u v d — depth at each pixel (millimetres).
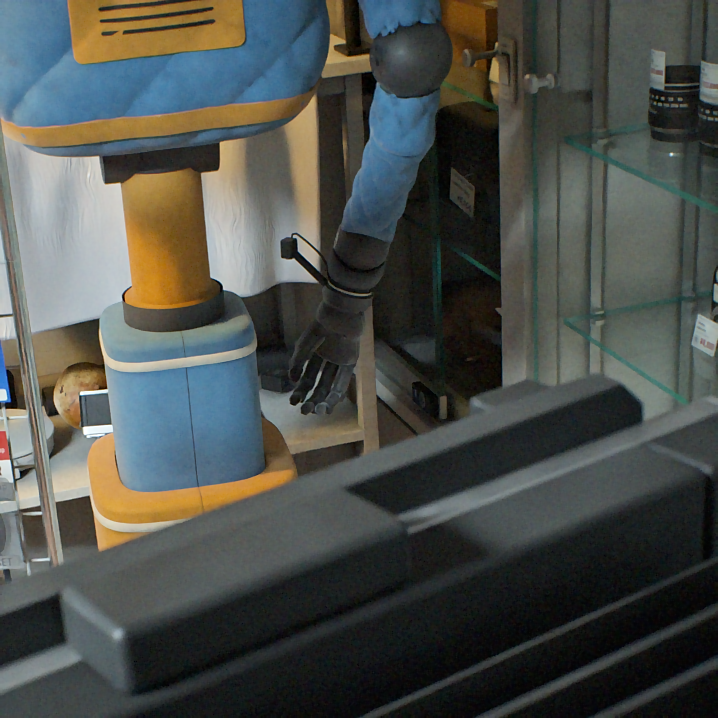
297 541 248
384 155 2015
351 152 2490
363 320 2223
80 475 2622
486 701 255
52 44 1832
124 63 1848
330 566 245
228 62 1861
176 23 1833
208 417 2128
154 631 232
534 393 315
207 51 1853
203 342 2087
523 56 2212
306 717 251
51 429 2696
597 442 294
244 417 2142
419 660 260
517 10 2198
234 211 2441
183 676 239
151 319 2105
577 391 293
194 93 1881
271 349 2907
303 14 1865
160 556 248
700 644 266
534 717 251
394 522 251
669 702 254
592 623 263
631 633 268
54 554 1482
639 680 261
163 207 2052
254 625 241
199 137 1930
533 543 266
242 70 1870
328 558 245
